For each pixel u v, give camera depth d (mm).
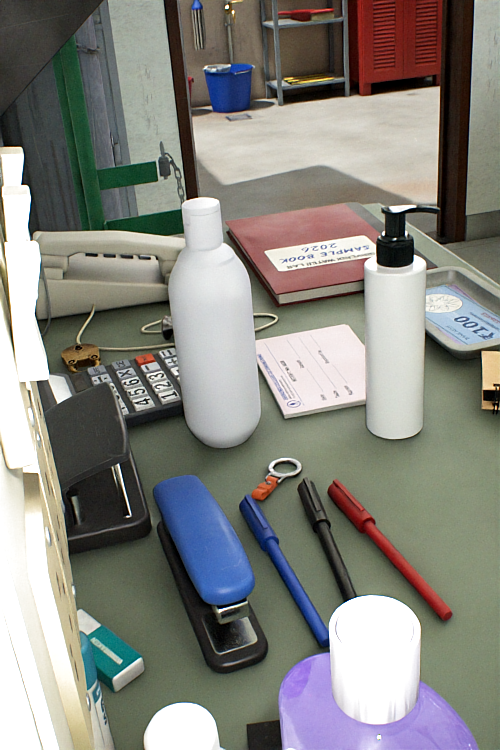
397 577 546
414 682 254
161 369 795
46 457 300
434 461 655
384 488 630
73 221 1842
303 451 682
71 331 919
